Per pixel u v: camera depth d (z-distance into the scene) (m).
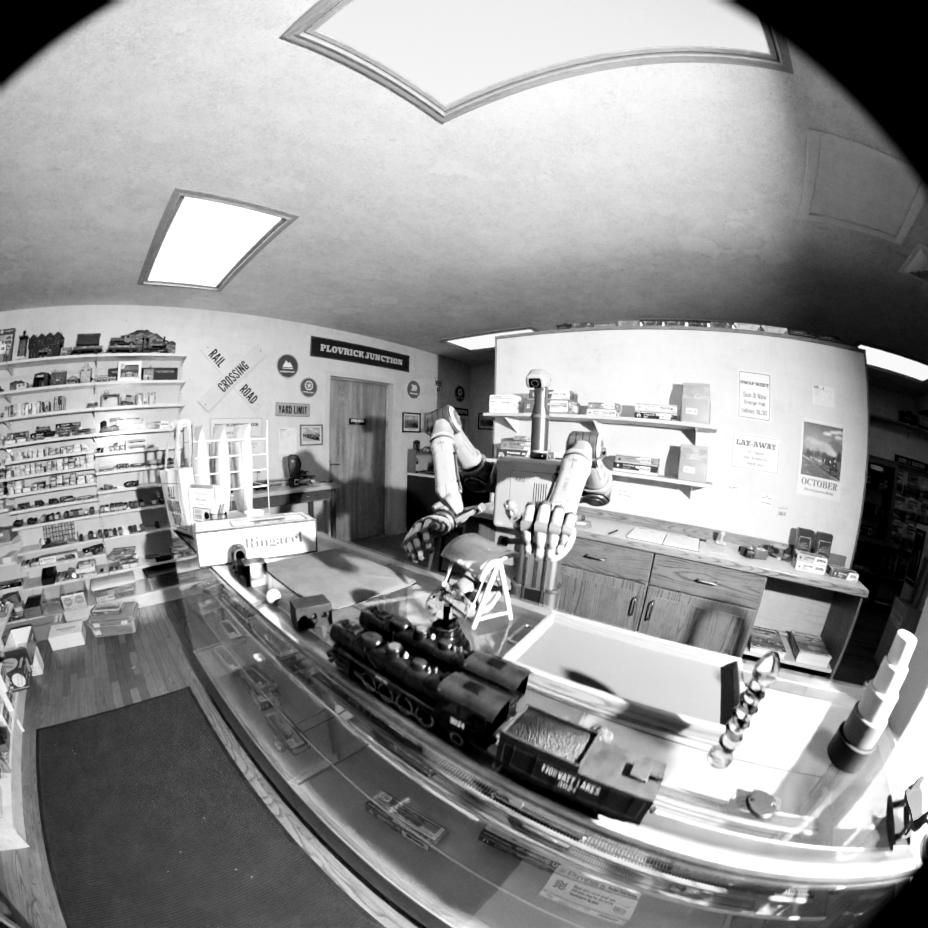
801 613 1.292
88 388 2.111
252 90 0.543
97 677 1.532
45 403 1.722
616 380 1.950
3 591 1.552
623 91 0.483
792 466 1.303
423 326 3.776
